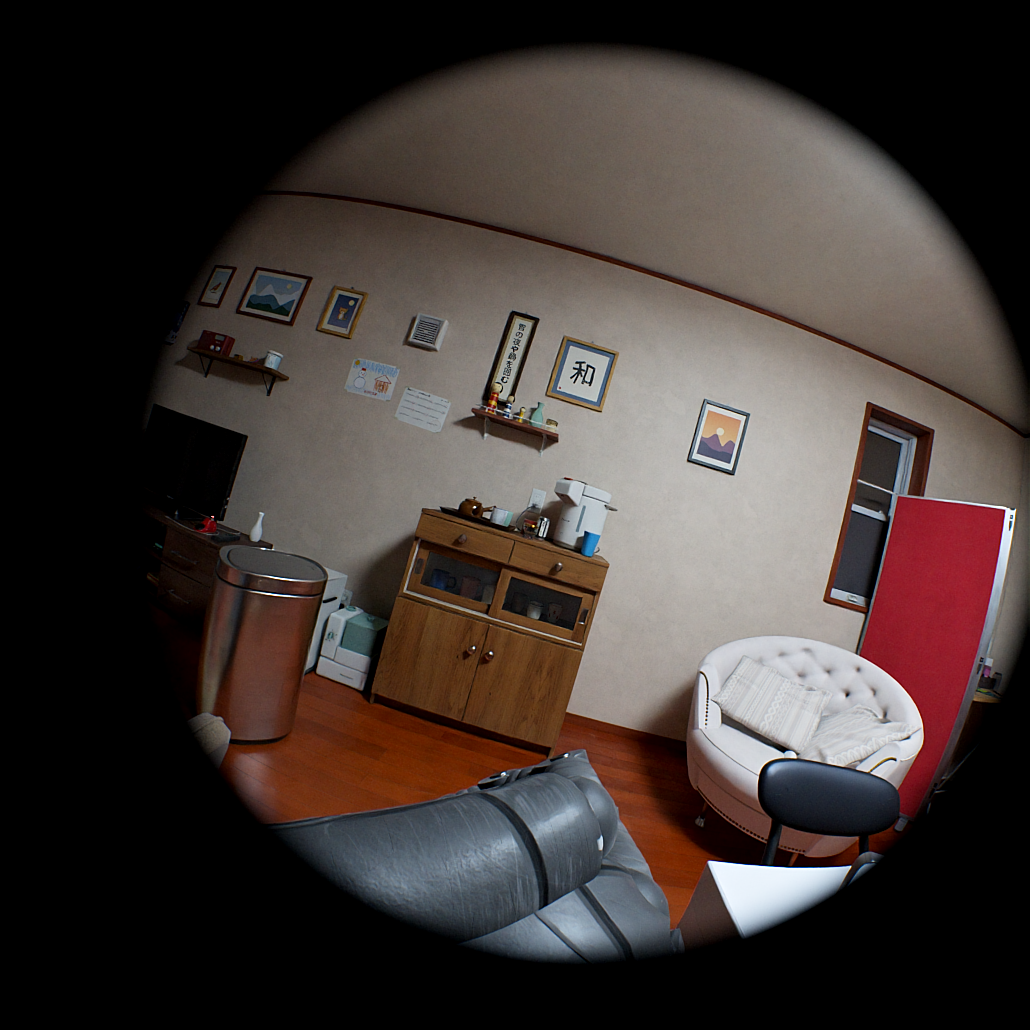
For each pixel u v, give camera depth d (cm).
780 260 173.4
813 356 213.7
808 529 208.3
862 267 158.7
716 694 147.5
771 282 190.0
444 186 184.5
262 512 194.6
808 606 206.1
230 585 100.6
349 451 198.7
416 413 201.4
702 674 152.4
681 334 210.4
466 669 157.7
